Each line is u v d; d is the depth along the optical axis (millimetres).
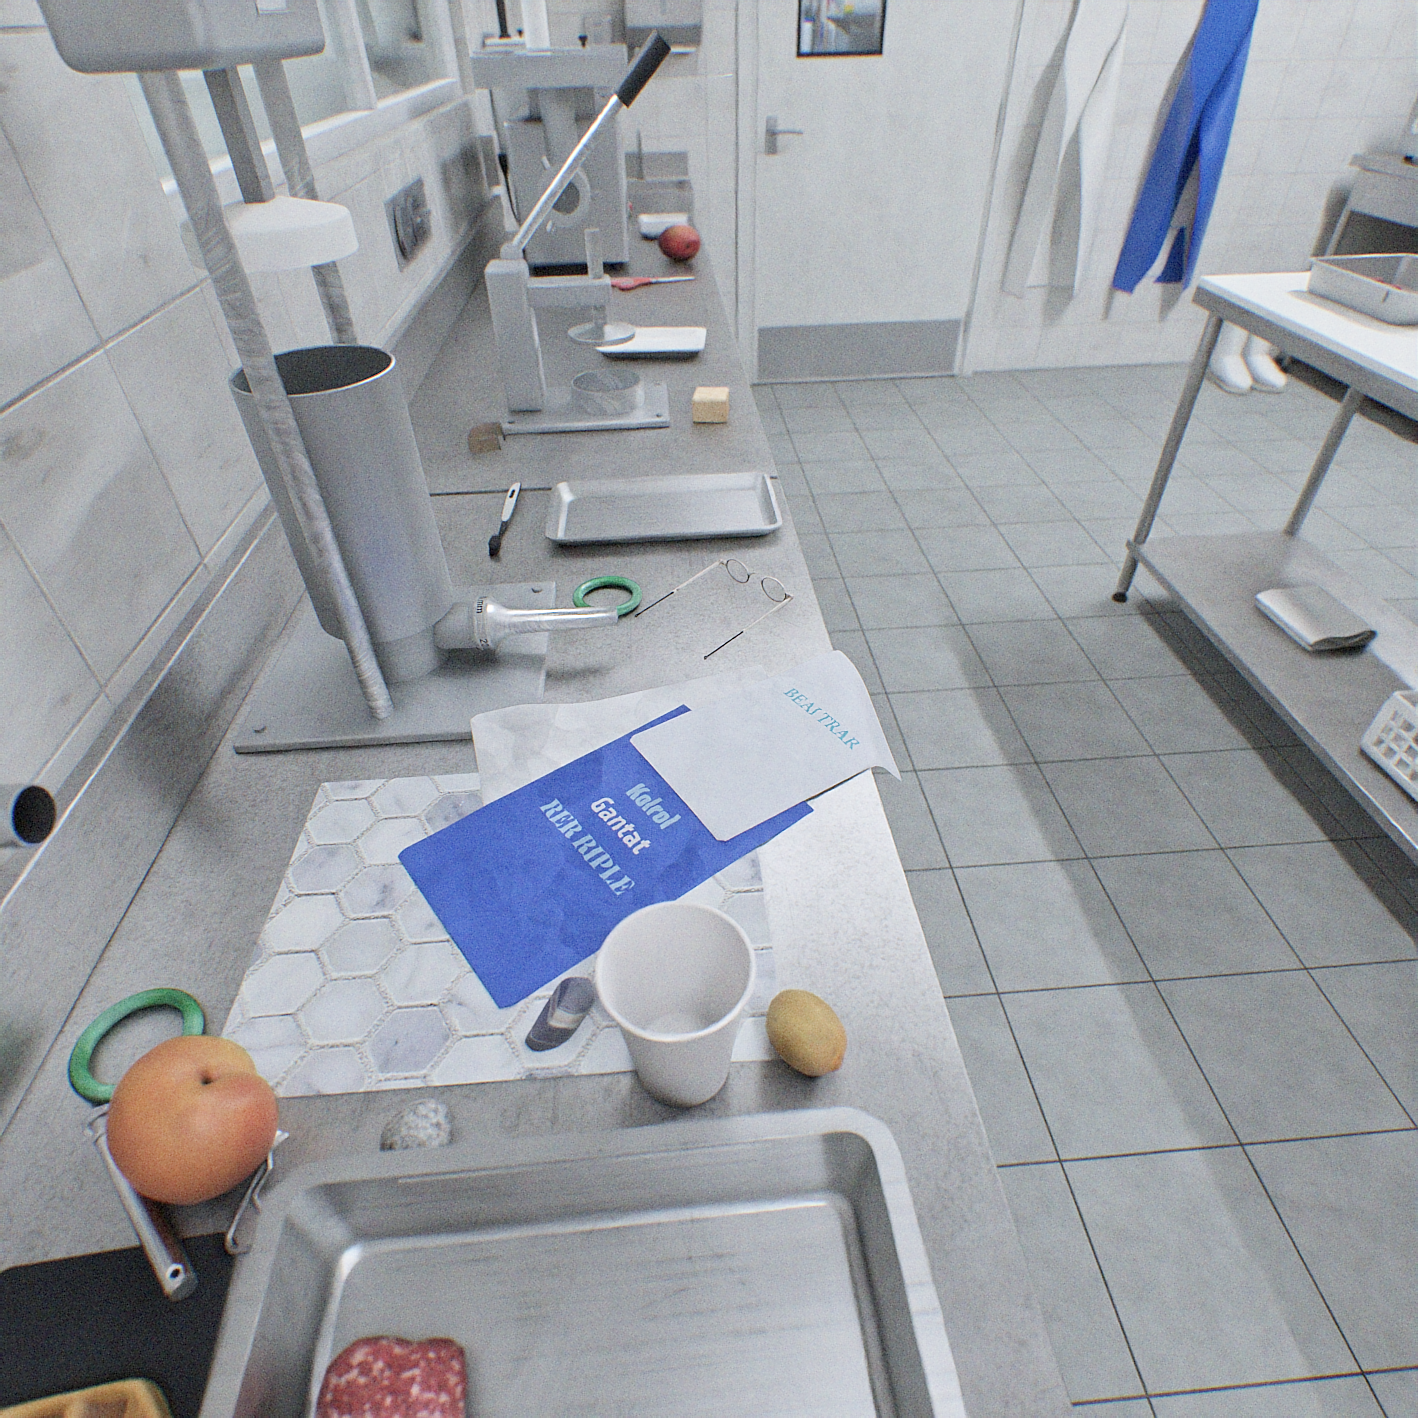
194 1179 443
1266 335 1823
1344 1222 1260
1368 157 3482
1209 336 2069
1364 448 3403
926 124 3464
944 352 4066
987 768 2024
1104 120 3418
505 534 1091
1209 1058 1461
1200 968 1597
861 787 727
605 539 1050
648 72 1154
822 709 803
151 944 617
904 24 3248
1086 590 2623
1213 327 2055
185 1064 467
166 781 700
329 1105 523
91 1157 501
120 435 696
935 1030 554
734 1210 472
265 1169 487
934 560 2782
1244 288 1941
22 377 591
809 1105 518
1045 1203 1290
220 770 759
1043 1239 1252
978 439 3541
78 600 634
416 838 690
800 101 3383
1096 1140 1360
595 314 1316
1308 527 2906
